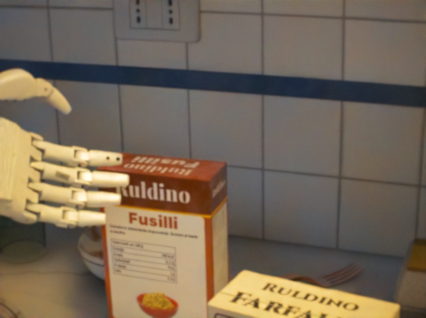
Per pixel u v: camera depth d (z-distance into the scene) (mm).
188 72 1019
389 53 925
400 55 921
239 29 981
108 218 800
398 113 945
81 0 1043
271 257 1015
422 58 913
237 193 1055
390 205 986
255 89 995
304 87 971
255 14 967
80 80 1078
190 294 798
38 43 1088
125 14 1018
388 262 992
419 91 923
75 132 1113
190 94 1032
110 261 817
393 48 922
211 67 1010
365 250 1017
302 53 963
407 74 926
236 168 1044
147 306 820
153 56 1033
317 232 1033
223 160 1046
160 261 796
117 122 1084
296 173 1016
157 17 1005
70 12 1055
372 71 939
